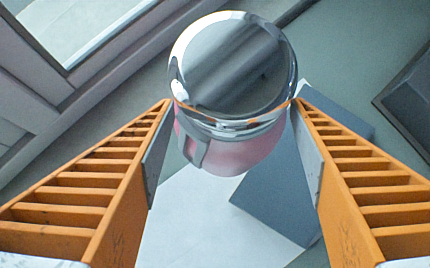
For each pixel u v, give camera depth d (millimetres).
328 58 487
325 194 103
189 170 452
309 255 422
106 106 456
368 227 73
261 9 486
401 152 451
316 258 421
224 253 425
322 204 107
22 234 75
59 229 75
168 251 427
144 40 434
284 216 415
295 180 425
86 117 453
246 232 431
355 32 497
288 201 419
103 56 406
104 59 412
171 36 459
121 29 393
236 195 422
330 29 499
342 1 511
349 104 469
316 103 448
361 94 473
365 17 503
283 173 428
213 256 425
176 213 439
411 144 449
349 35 496
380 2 510
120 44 412
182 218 437
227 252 426
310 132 125
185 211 439
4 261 64
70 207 83
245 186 424
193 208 440
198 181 448
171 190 446
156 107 153
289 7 486
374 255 65
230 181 447
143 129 130
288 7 486
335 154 111
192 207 440
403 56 486
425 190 86
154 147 122
